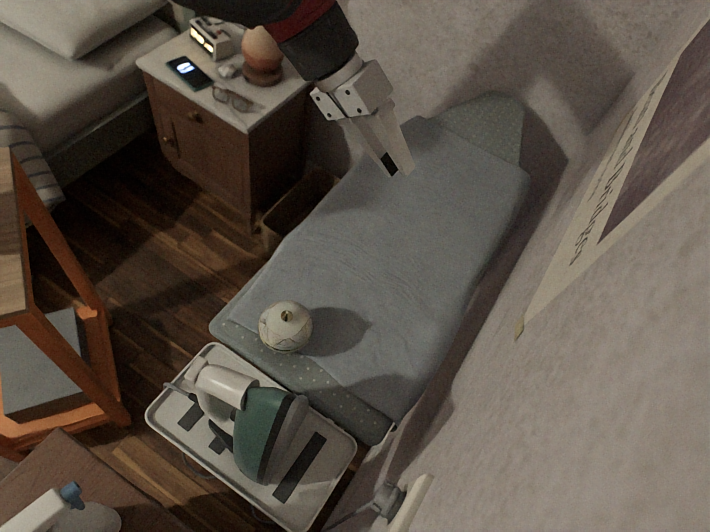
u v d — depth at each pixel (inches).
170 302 69.37
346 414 31.15
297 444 30.15
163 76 59.25
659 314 10.75
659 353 9.71
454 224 40.91
